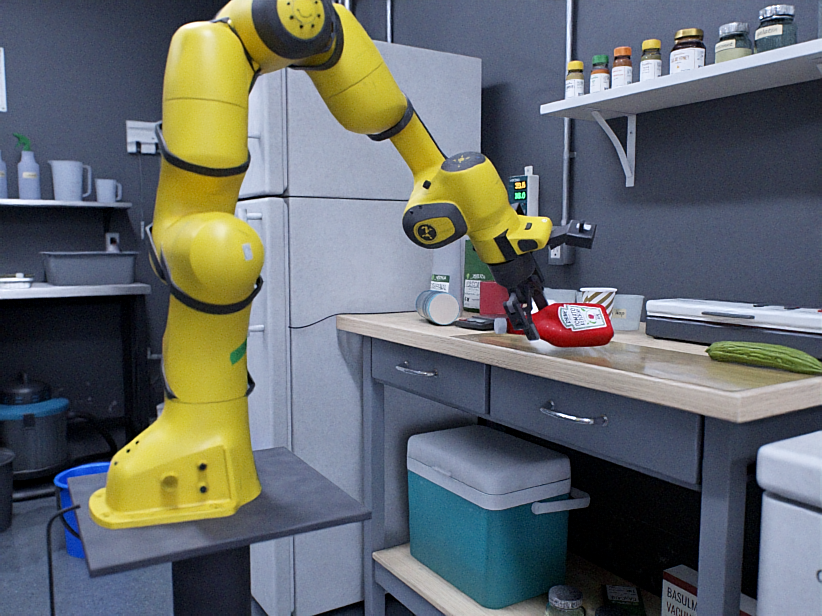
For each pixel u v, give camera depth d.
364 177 1.981
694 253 1.641
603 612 1.388
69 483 1.024
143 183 3.663
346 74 1.016
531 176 2.053
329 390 1.979
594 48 1.867
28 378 3.458
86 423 3.560
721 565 1.018
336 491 0.993
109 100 3.545
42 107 3.392
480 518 1.636
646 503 1.798
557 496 1.704
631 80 1.619
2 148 3.319
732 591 1.029
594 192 1.893
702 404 0.965
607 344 1.367
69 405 3.562
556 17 1.980
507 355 1.314
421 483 1.848
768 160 1.478
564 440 1.277
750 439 1.037
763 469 0.862
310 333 1.934
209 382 0.918
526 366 1.270
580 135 1.926
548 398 1.307
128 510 0.886
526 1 2.080
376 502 1.943
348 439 2.025
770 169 1.475
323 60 1.003
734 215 1.550
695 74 1.388
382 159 2.006
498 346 1.348
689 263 1.654
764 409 0.948
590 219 1.910
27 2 3.322
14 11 3.298
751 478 1.107
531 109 2.086
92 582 2.283
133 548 0.807
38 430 3.116
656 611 1.634
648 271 1.756
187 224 0.870
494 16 2.208
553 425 1.299
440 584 1.763
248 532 0.852
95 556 0.786
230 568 0.956
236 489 0.929
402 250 2.067
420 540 1.874
